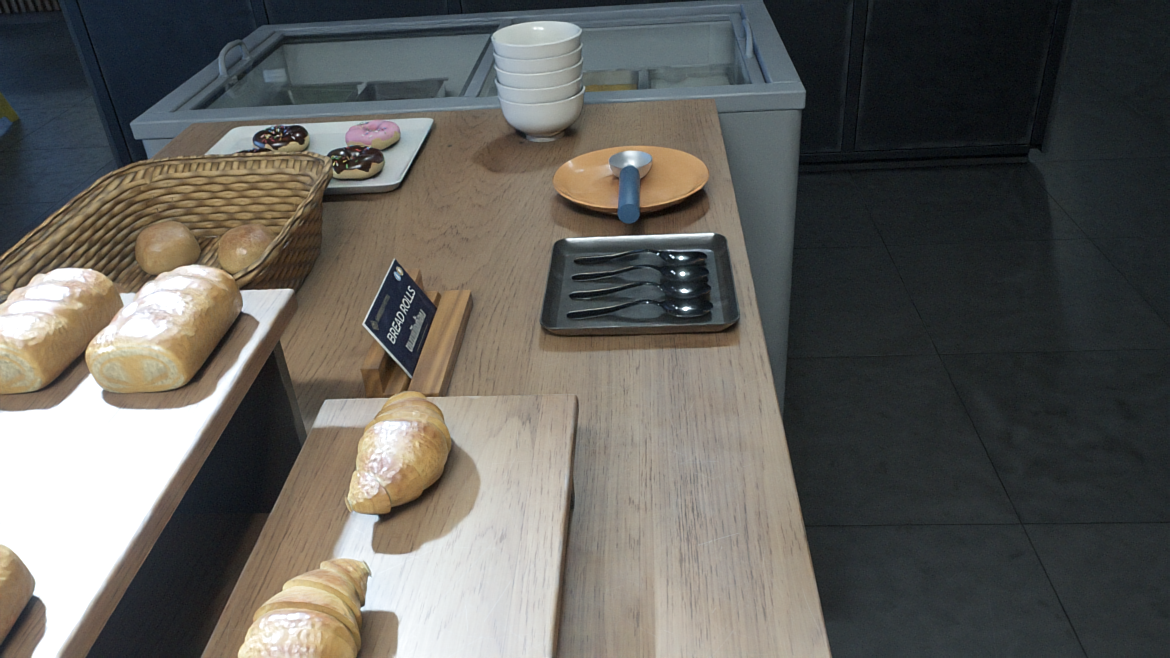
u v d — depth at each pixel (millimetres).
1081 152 3336
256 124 1399
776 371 1704
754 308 852
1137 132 3458
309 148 1282
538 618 475
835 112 3176
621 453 690
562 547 518
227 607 495
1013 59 3049
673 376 769
